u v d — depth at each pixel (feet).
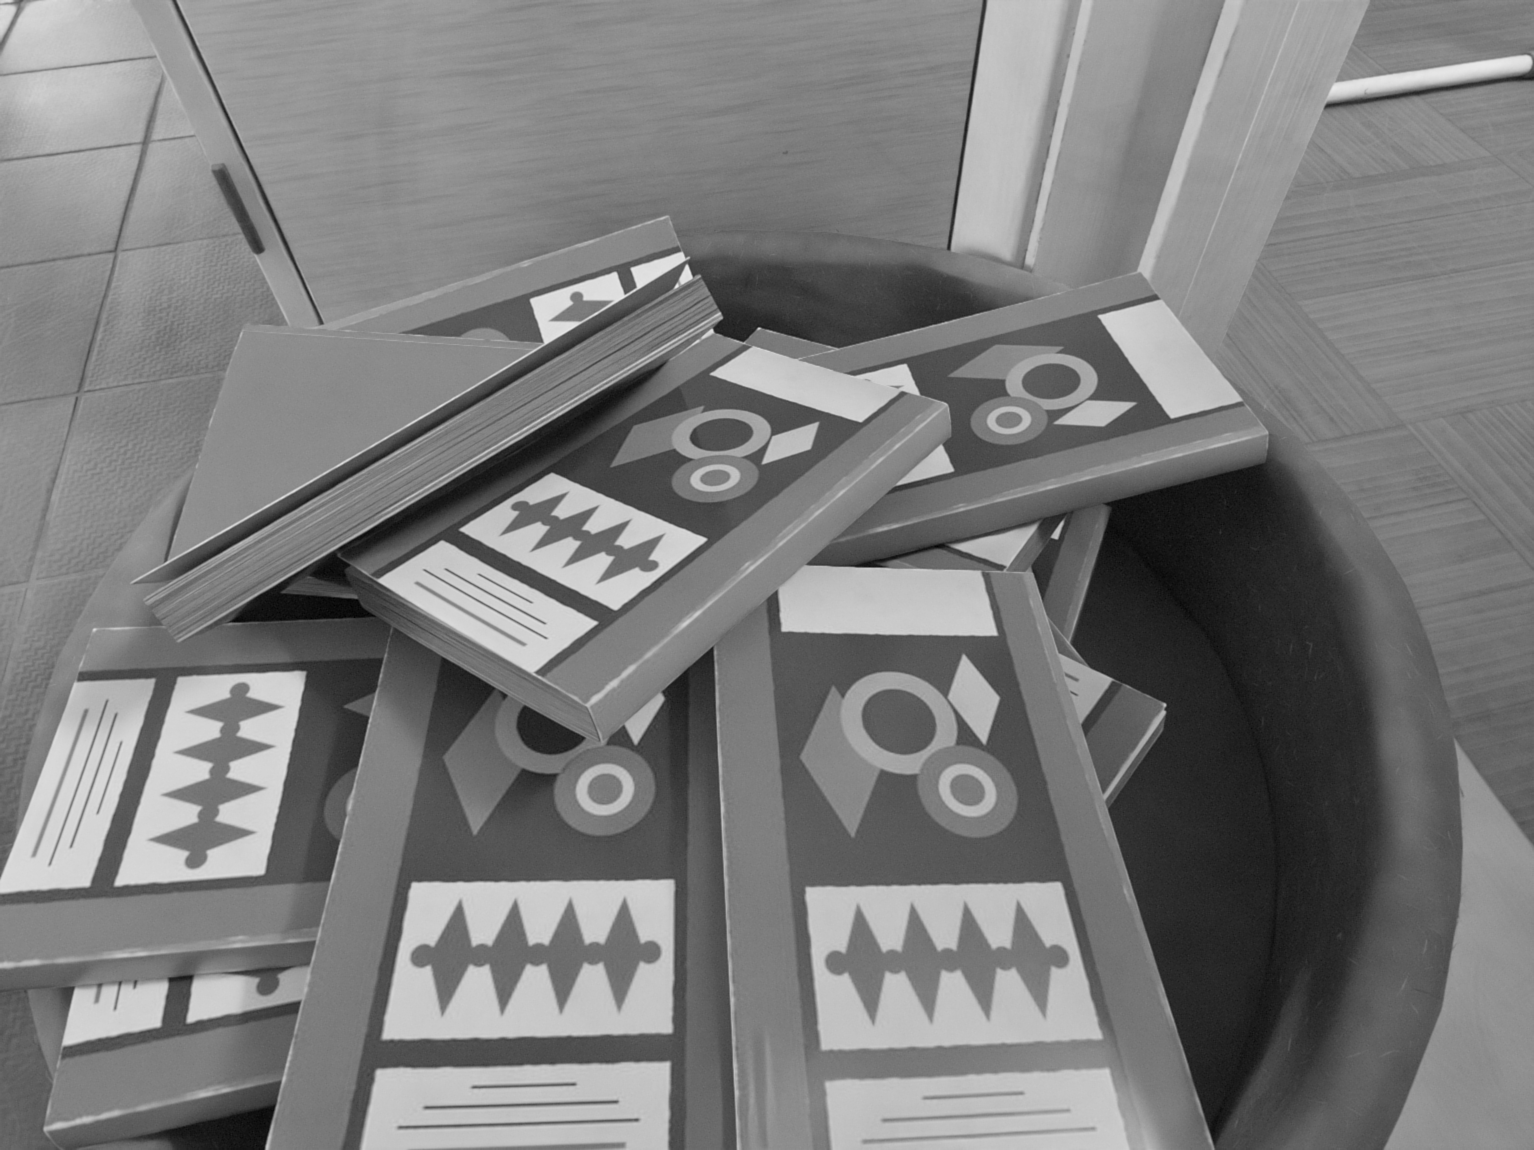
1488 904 1.370
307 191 1.582
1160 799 1.374
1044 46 1.357
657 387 1.224
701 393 1.206
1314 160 2.517
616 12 1.483
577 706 0.824
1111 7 1.292
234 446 1.285
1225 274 1.708
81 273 2.320
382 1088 0.752
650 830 0.905
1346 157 2.523
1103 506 1.528
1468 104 2.668
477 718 0.963
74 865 0.904
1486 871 1.398
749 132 1.677
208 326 2.195
